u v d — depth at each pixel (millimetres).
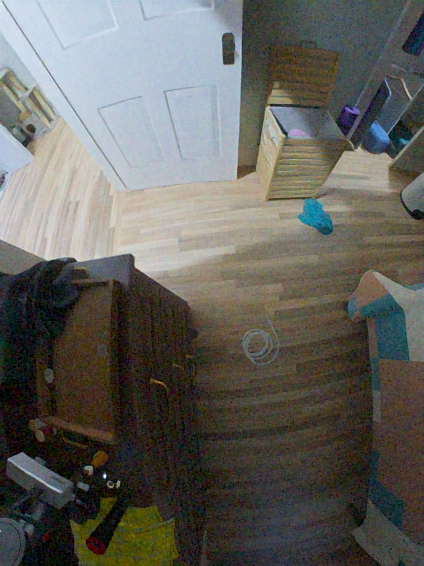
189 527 429
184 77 645
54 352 337
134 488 259
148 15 374
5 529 65
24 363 315
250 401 1034
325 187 1339
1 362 261
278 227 1285
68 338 342
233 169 1285
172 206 1402
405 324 614
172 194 1431
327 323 1100
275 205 1330
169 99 759
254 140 1204
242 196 1371
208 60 568
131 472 270
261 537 737
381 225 1219
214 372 1098
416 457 419
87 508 153
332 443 895
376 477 578
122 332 342
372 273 842
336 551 613
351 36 454
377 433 665
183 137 1007
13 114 1804
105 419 297
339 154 856
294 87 751
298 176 1073
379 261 1155
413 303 575
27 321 320
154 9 356
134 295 413
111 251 1360
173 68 598
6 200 1765
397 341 646
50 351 336
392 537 358
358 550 583
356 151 1425
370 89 681
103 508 214
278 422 981
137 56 523
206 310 1194
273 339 1114
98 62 512
